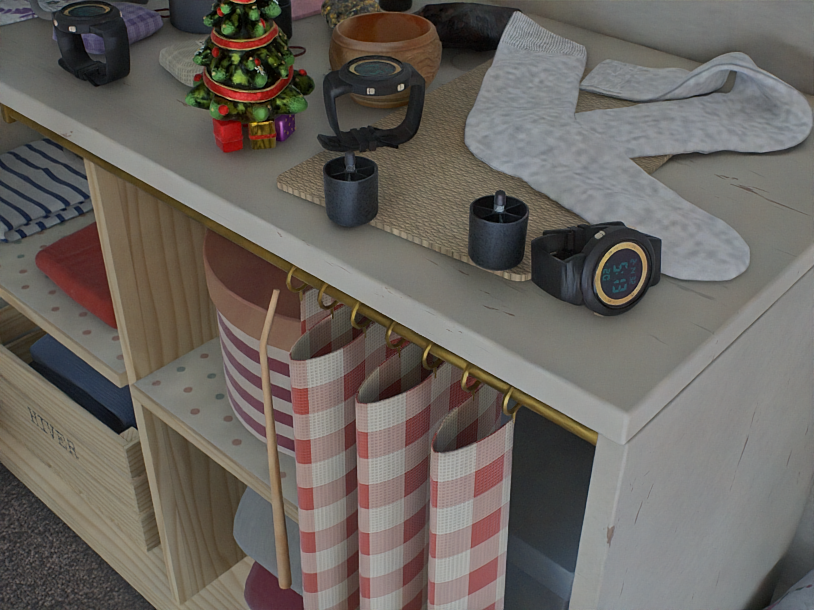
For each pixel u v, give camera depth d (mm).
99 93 779
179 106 761
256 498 1151
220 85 670
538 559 734
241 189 653
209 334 1121
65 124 748
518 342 520
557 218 617
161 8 948
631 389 489
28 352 1554
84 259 1214
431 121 733
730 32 829
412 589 689
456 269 577
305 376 606
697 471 612
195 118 744
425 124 729
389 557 650
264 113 666
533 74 786
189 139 714
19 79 800
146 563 1347
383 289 564
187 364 1086
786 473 839
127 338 1031
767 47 813
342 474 671
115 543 1375
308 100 774
